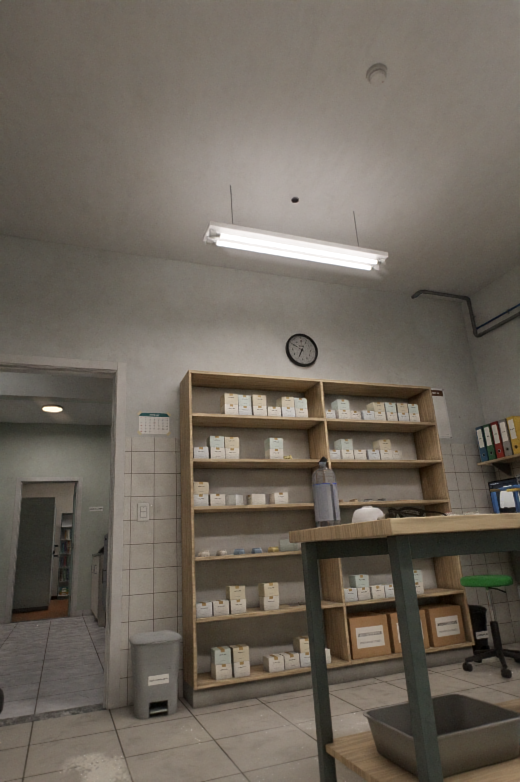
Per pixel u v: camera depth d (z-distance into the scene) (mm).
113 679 2903
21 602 8800
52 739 2427
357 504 3480
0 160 2847
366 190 3272
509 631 3953
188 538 3086
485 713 1506
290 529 3547
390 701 2688
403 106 2655
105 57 2298
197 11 2127
